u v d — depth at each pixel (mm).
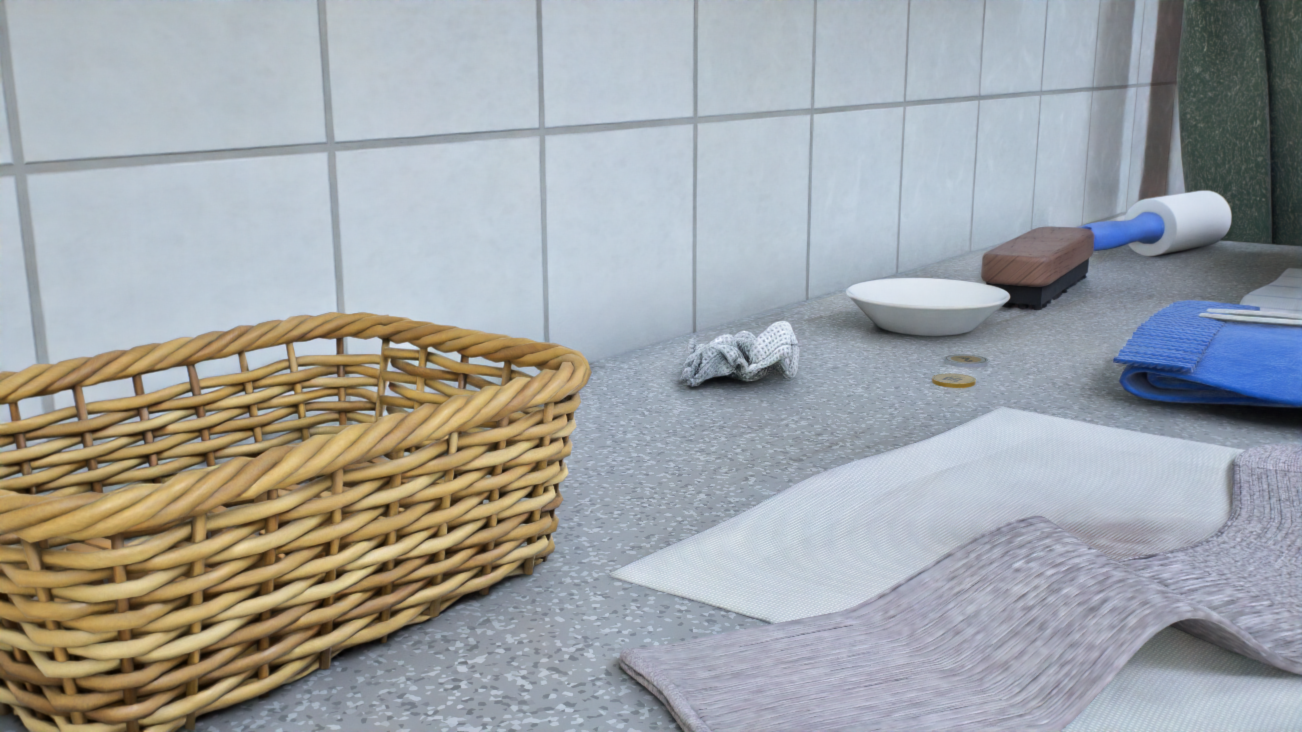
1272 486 551
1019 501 545
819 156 985
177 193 560
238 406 509
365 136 636
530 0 714
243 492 342
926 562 480
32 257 514
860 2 1001
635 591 457
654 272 839
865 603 431
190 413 496
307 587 378
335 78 617
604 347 809
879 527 516
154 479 482
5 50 495
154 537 330
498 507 434
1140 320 909
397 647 415
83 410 461
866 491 557
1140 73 1547
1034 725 358
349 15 619
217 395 501
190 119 560
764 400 706
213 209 575
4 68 496
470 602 448
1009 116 1259
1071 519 524
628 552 492
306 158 610
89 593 325
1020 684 375
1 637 342
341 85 621
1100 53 1431
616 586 461
